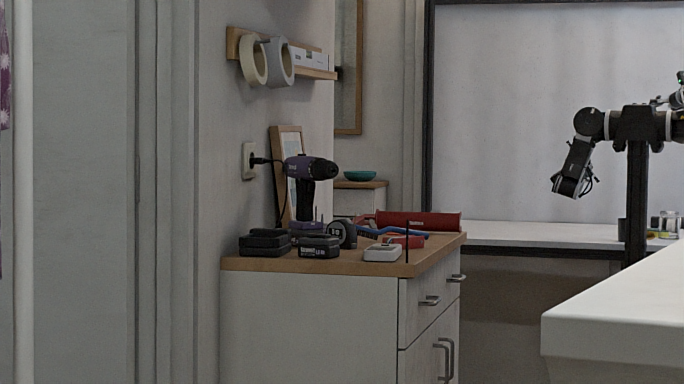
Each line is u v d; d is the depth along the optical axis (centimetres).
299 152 298.7
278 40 266.5
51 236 235.0
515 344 508.4
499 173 498.2
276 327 249.4
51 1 232.4
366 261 246.1
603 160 487.4
